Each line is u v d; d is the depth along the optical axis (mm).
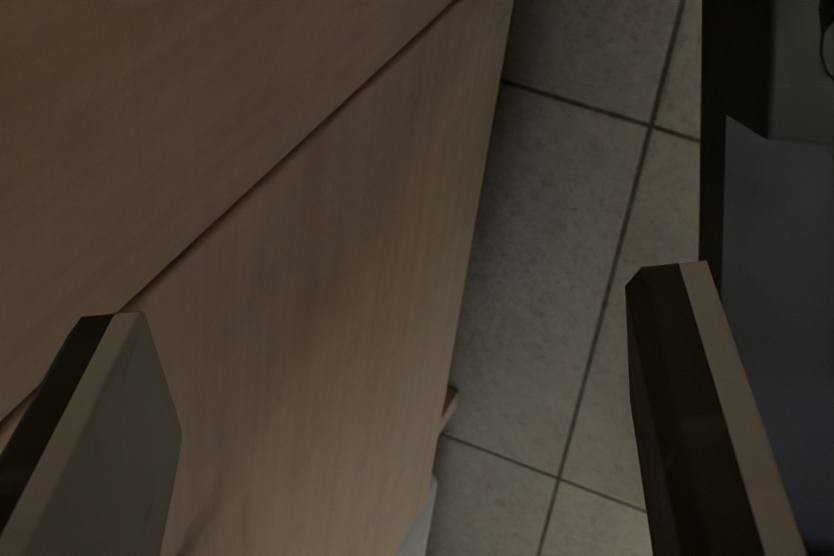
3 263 283
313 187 452
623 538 939
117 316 141
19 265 290
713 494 101
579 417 894
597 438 898
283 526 554
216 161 370
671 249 791
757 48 487
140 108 318
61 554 113
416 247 608
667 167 762
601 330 846
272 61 383
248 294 427
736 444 106
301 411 524
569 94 763
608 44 736
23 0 258
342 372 561
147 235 344
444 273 679
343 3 421
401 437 712
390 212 549
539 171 801
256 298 435
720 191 544
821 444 590
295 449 534
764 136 500
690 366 117
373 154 502
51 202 294
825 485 601
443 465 975
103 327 139
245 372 449
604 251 812
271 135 401
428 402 748
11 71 263
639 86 742
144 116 321
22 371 306
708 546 95
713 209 554
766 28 478
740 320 572
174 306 375
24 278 293
